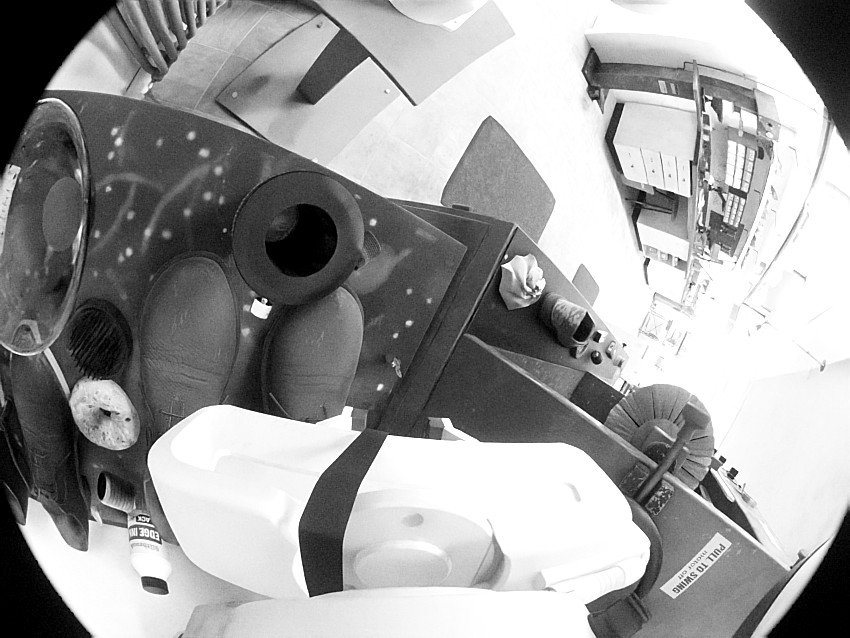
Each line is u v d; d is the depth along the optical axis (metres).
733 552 0.099
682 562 0.142
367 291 0.288
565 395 0.934
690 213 1.821
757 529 0.164
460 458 0.117
